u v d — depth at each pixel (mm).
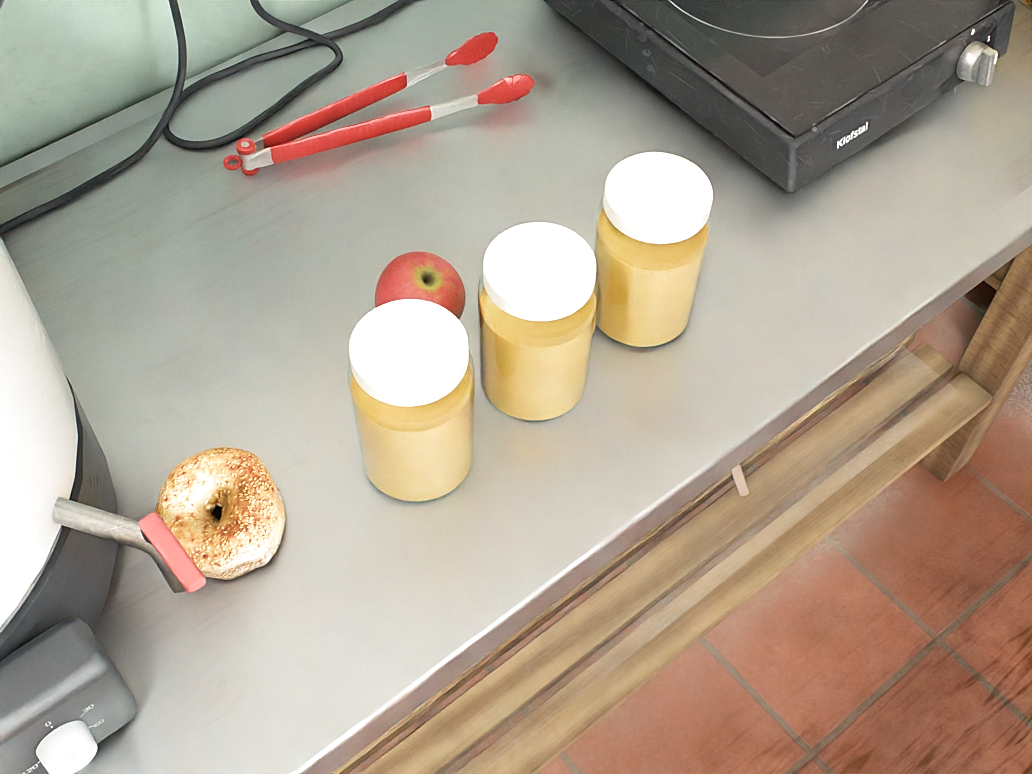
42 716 700
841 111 1041
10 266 684
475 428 925
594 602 1413
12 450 659
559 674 1365
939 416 1570
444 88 1137
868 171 1086
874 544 1712
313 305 989
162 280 1000
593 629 1395
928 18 1104
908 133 1114
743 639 1628
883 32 1092
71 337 966
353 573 855
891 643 1629
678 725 1560
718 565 1443
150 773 775
